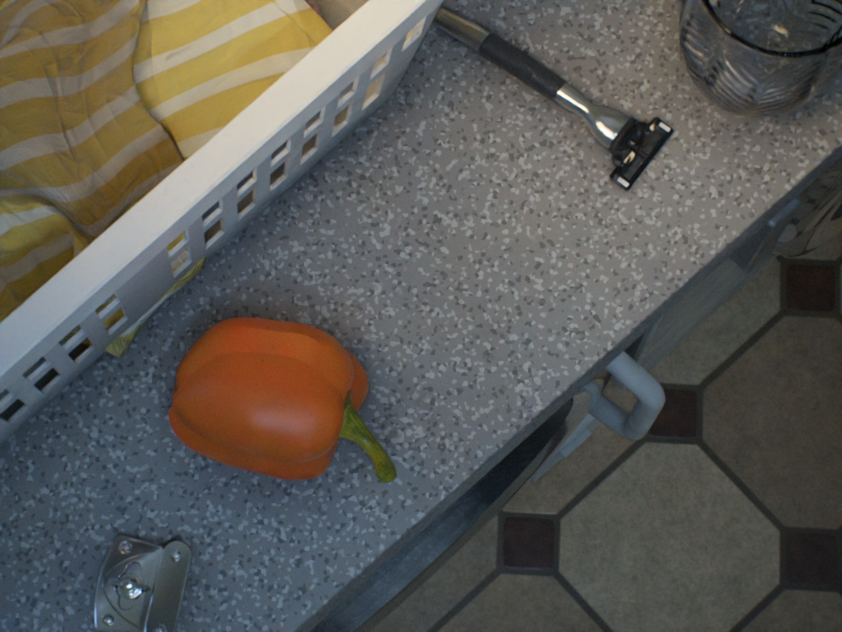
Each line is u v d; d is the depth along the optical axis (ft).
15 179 2.551
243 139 2.095
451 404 2.708
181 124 2.649
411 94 2.849
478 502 4.647
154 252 2.096
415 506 2.665
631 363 4.003
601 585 5.563
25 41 2.535
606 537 5.604
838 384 5.729
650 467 5.664
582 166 2.811
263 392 2.464
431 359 2.728
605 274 2.761
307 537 2.655
